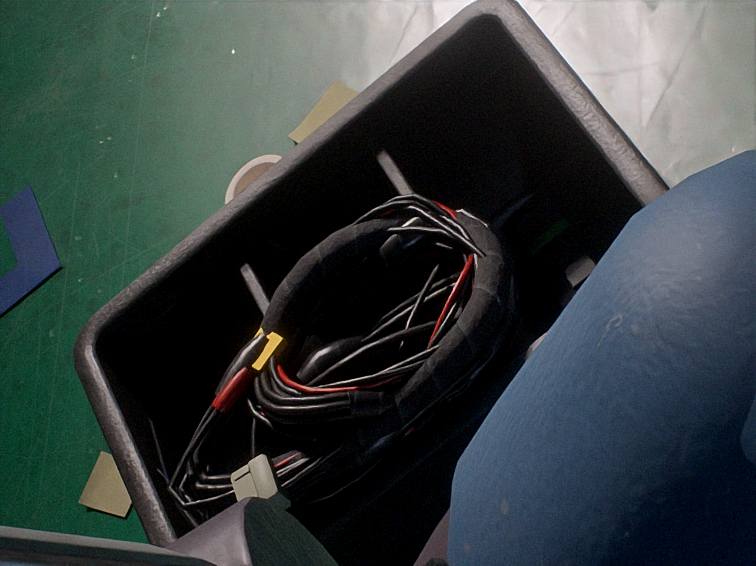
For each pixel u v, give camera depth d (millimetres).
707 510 68
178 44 574
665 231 72
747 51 462
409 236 398
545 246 441
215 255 440
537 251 442
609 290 73
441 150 446
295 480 379
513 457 77
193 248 437
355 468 379
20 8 625
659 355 70
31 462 524
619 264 74
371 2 539
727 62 464
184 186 544
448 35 426
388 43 528
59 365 536
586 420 73
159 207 545
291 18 553
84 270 549
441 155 447
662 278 71
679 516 69
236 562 79
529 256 457
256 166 472
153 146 559
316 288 401
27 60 610
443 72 431
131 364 450
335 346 396
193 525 397
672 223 72
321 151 432
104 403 429
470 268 383
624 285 73
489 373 381
